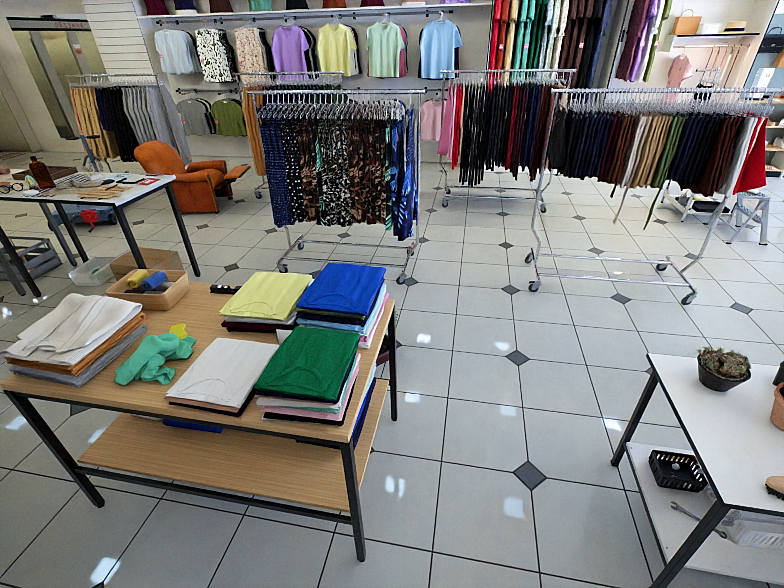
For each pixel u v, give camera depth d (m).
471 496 1.729
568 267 3.390
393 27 5.116
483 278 3.268
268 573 1.497
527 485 1.767
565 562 1.506
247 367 1.281
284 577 1.485
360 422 1.606
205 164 4.779
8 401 2.252
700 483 1.480
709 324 2.695
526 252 3.637
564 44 4.852
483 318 2.809
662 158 2.438
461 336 2.647
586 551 1.536
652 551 1.531
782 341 2.533
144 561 1.542
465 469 1.837
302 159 2.887
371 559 1.530
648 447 1.684
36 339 1.329
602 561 1.506
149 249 3.314
